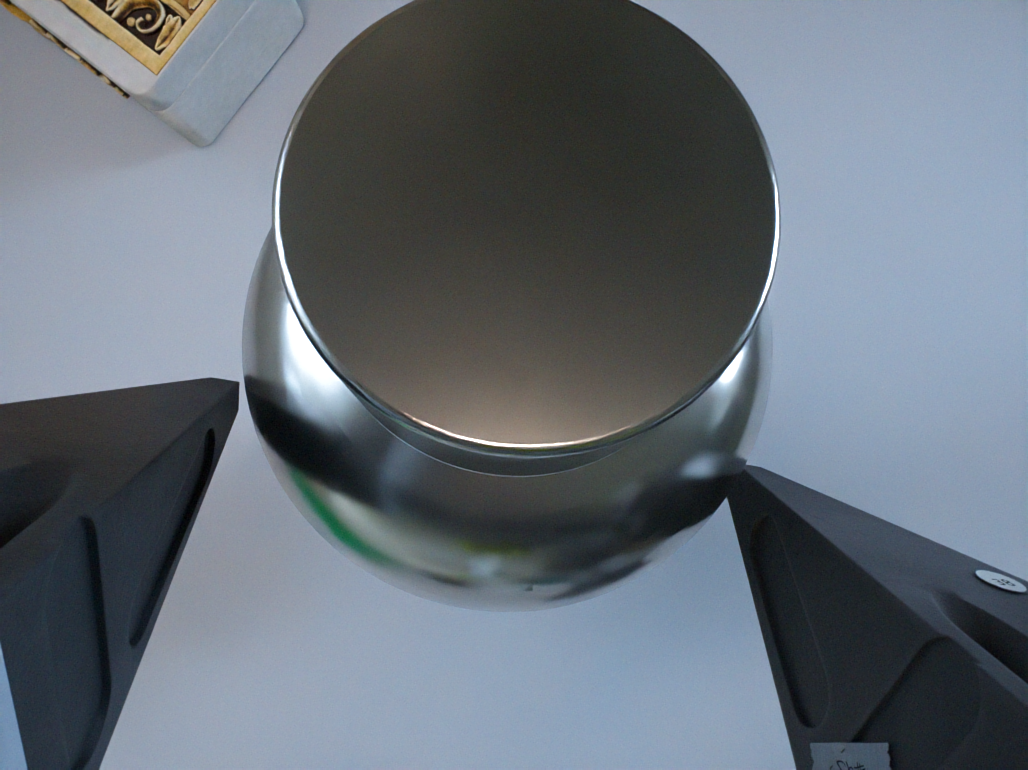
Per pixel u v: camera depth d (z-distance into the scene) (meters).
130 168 0.325
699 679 0.333
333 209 0.063
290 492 0.098
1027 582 0.091
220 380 0.111
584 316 0.061
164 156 0.326
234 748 0.329
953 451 0.335
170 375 0.327
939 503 0.335
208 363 0.327
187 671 0.328
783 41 0.331
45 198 0.325
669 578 0.332
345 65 0.065
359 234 0.062
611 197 0.063
